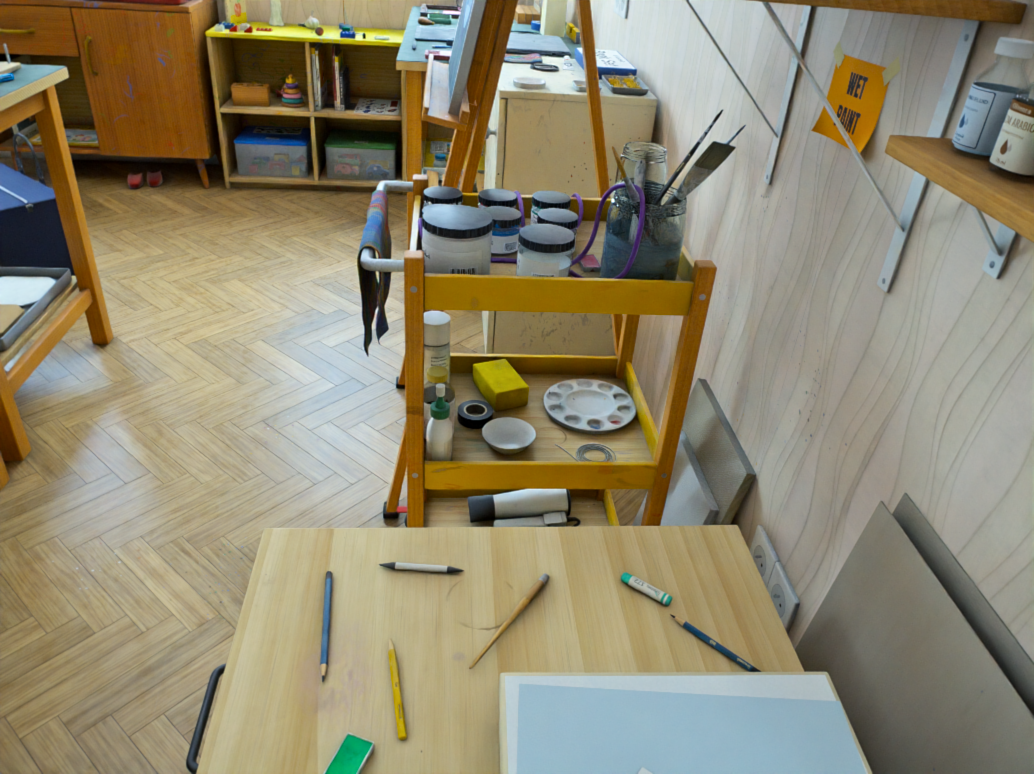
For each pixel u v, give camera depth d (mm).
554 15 2796
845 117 1012
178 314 2420
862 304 973
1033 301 688
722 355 1456
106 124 3159
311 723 726
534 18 3064
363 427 1987
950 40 804
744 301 1354
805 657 984
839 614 925
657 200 1093
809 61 1119
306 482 1790
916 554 806
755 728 676
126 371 2127
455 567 909
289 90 3293
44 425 1896
